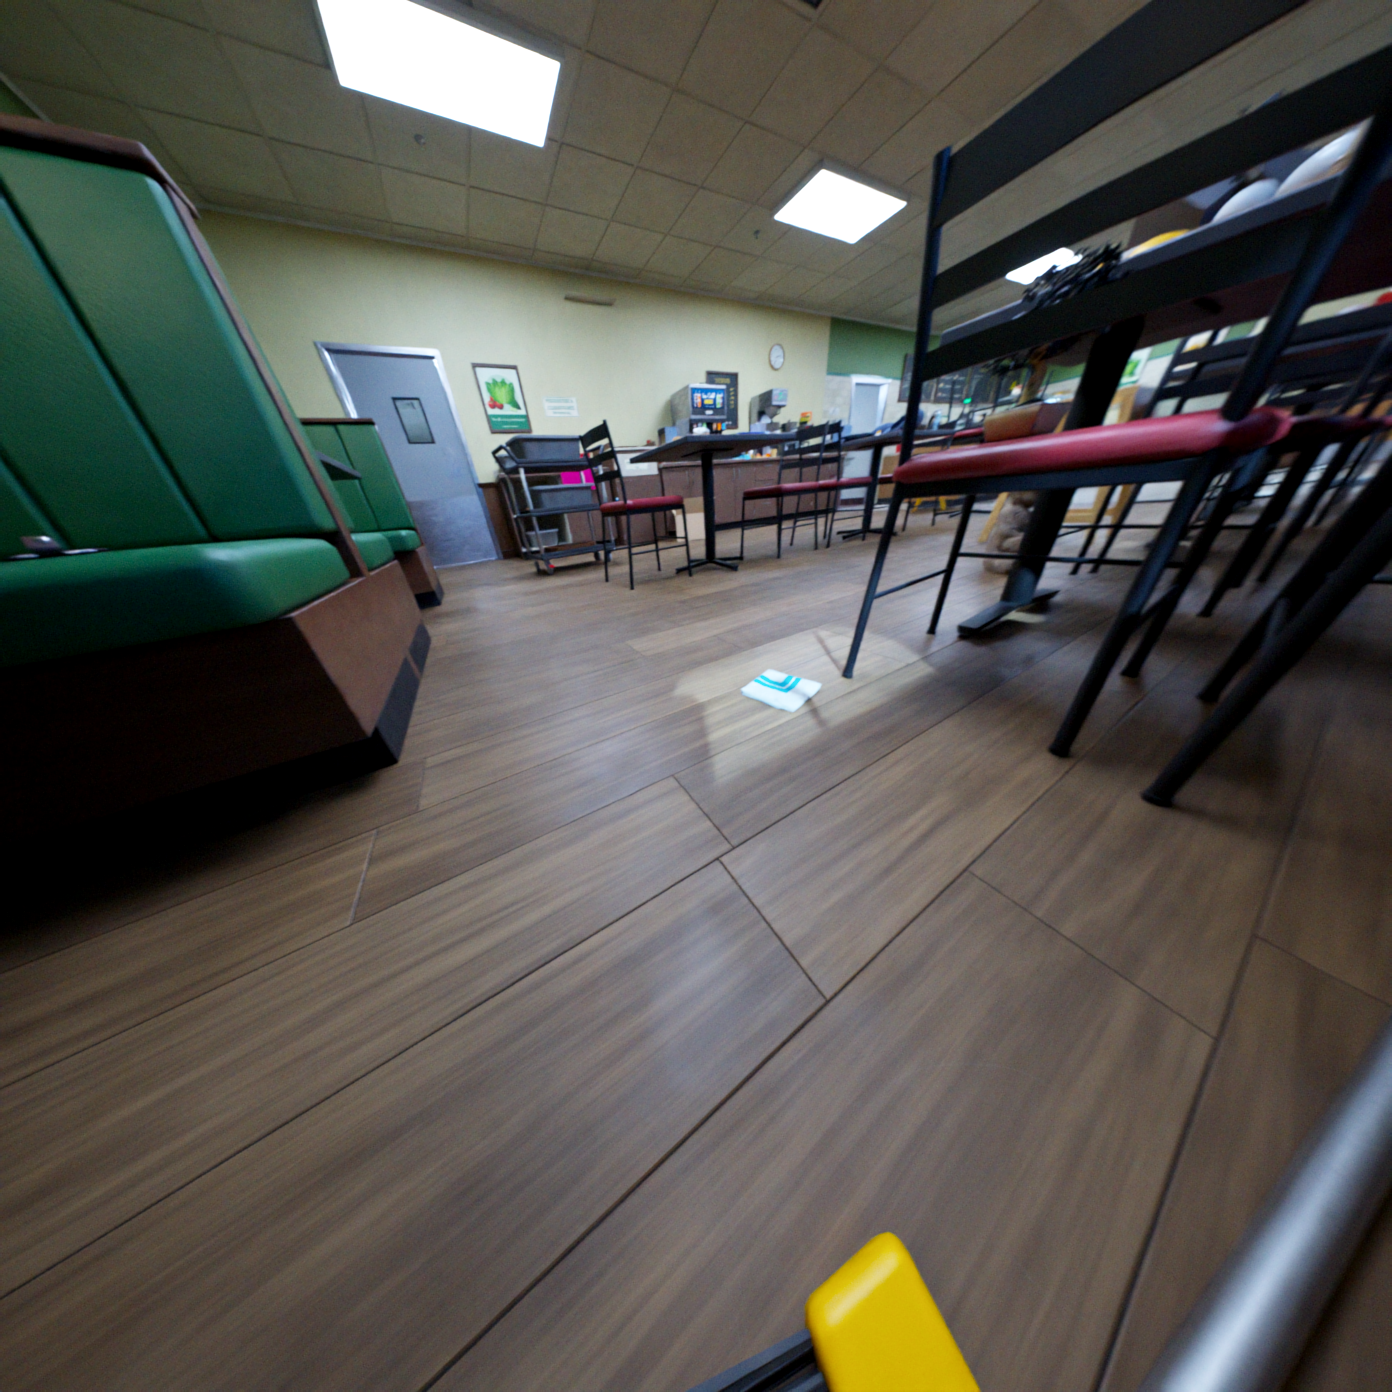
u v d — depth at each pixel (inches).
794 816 20.61
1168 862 16.29
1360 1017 11.42
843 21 78.97
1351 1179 8.30
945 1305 8.09
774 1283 8.51
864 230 142.44
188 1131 11.71
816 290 185.71
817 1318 7.34
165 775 21.25
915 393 24.16
